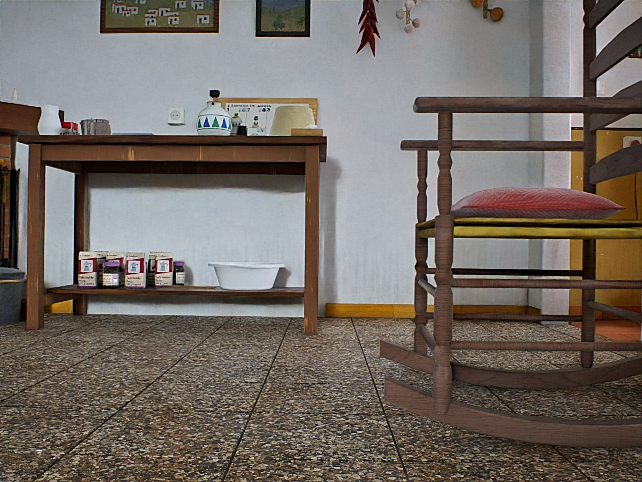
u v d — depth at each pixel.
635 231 1.206
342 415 1.417
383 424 1.349
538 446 1.203
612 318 3.245
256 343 2.407
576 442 1.195
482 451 1.175
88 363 1.965
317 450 1.175
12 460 1.085
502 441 1.235
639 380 1.792
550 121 3.053
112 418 1.363
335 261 3.270
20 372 1.810
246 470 1.066
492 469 1.080
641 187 3.253
